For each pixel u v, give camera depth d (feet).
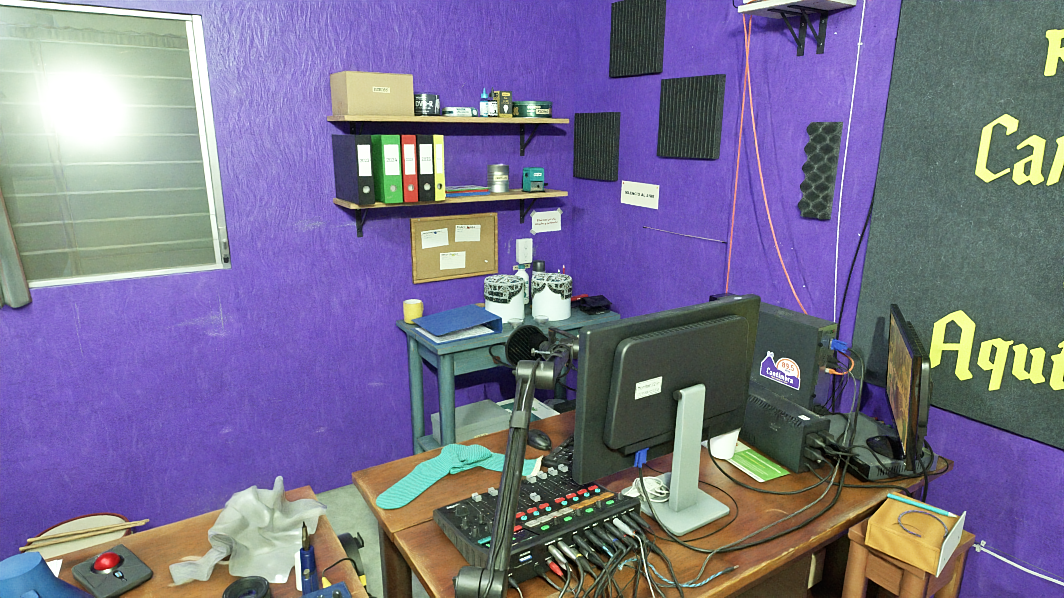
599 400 4.087
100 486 7.583
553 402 10.317
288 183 7.968
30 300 6.778
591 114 9.527
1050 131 4.858
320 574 3.901
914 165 5.730
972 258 5.431
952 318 5.614
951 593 4.440
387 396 9.379
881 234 6.069
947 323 5.672
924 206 5.705
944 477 5.951
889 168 5.922
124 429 7.586
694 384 4.431
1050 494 5.246
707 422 4.627
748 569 3.967
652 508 4.355
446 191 8.527
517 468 3.720
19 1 6.311
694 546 4.184
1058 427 5.069
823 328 5.775
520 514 4.232
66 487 7.393
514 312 9.013
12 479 7.089
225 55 7.288
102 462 7.537
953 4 5.297
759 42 7.014
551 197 10.169
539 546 3.811
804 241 6.870
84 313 7.107
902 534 4.073
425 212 9.054
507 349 6.808
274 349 8.333
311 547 3.579
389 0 8.135
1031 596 5.465
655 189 8.708
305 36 7.697
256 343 8.192
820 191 6.534
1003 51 5.045
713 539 4.257
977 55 5.200
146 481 7.847
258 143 7.680
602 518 4.059
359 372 9.054
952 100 5.399
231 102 7.427
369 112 7.632
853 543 4.444
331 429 9.017
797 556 4.559
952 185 5.487
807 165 6.622
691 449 4.430
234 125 7.497
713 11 7.486
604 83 9.324
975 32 5.190
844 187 6.404
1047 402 5.110
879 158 6.033
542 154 9.897
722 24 7.402
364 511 8.706
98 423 7.424
